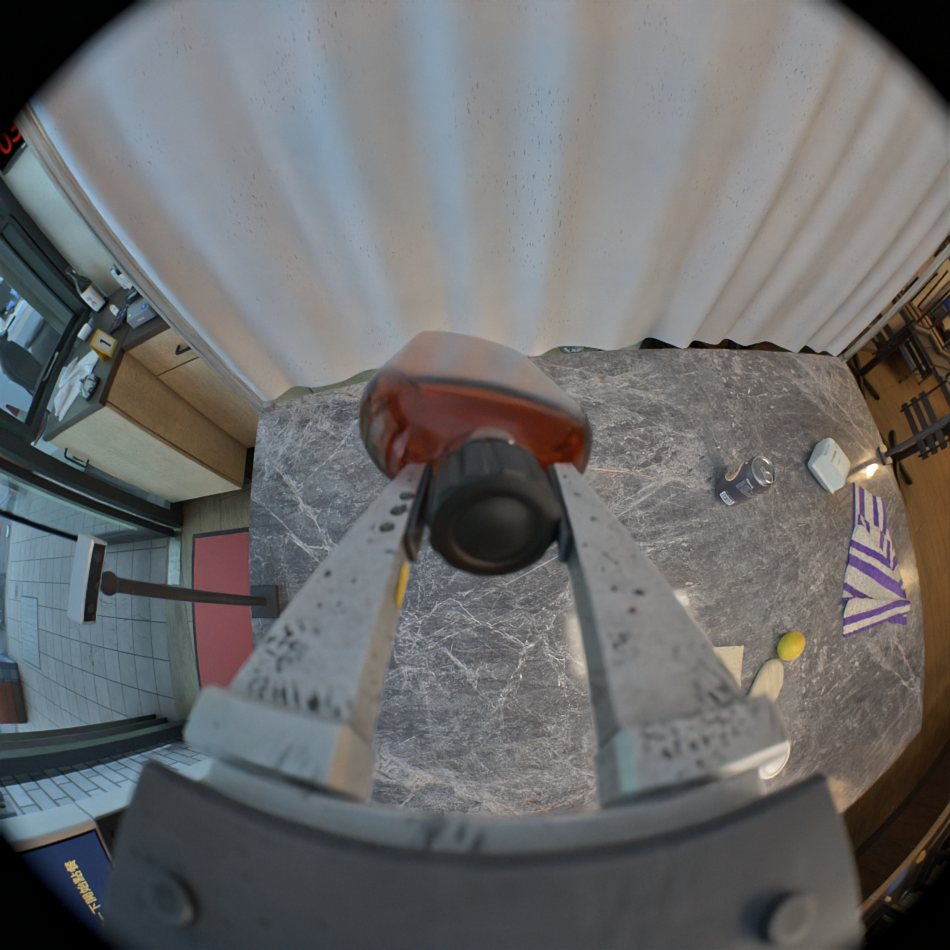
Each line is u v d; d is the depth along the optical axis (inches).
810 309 22.45
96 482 32.94
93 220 6.18
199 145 7.03
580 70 7.43
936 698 31.12
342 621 2.24
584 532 3.07
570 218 15.79
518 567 3.42
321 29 4.26
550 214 15.25
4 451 15.16
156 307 13.05
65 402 22.97
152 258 11.02
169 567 51.17
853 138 5.78
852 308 21.00
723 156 10.93
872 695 16.21
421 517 3.55
